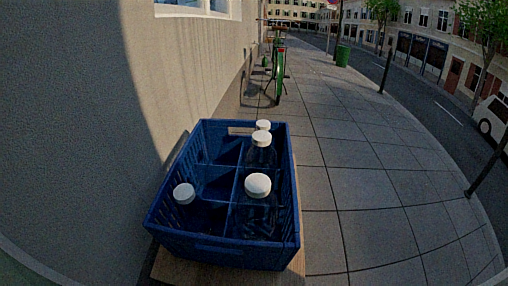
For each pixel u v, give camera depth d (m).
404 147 1.489
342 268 0.722
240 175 0.543
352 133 1.668
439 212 0.836
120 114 0.326
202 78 0.819
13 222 0.071
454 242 0.600
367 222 0.912
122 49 0.287
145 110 0.420
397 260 0.677
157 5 0.504
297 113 1.968
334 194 1.102
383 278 0.623
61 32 0.125
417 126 1.881
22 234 0.082
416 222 0.833
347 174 1.235
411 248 0.705
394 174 1.203
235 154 0.661
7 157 0.074
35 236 0.106
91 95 0.234
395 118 2.011
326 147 1.490
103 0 0.180
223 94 1.272
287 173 0.444
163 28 0.420
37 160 0.130
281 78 1.618
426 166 1.246
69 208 0.190
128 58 0.315
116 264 0.286
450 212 0.800
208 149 0.659
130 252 0.346
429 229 0.761
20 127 0.095
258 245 0.265
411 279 0.557
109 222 0.291
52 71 0.135
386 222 0.887
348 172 1.251
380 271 0.659
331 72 3.665
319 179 1.210
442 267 0.517
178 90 0.595
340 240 0.849
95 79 0.235
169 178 0.383
